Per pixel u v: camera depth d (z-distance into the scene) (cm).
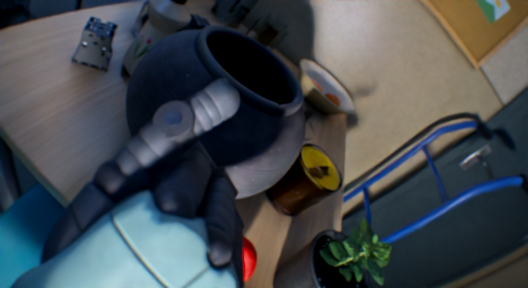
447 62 74.8
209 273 7.9
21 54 23.6
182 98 19.3
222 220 9.7
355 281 28.2
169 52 20.9
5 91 20.0
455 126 73.5
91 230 6.8
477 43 67.3
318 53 85.3
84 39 27.7
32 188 37.2
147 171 8.9
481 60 69.1
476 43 67.4
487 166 82.8
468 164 90.8
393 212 113.3
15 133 19.2
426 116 86.6
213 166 12.5
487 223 103.5
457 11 64.4
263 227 35.2
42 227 34.9
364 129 95.8
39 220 35.2
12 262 27.3
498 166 87.6
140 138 9.1
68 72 28.2
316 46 84.2
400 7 70.4
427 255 123.9
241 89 20.5
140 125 20.3
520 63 65.7
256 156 21.9
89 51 29.4
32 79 23.5
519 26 58.6
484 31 64.5
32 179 69.1
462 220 106.3
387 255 24.5
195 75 20.0
